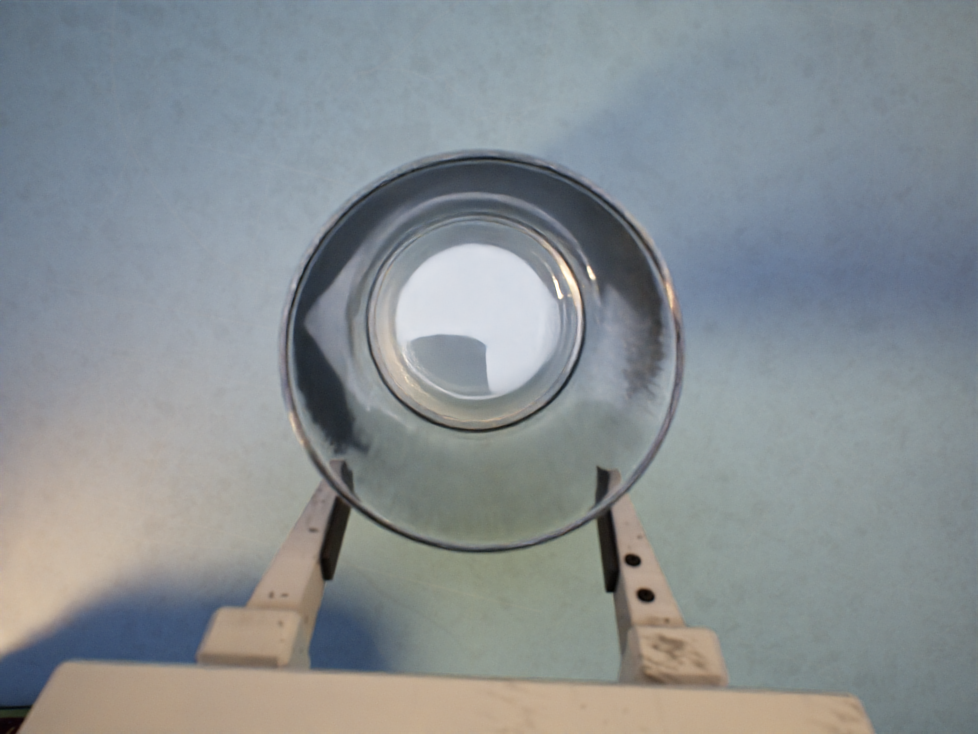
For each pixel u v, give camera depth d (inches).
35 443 9.11
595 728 4.08
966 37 8.90
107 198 8.71
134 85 8.54
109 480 9.23
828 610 9.97
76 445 9.14
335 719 4.06
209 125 8.64
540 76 8.74
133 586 9.45
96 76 8.50
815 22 8.79
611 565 5.74
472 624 9.75
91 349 8.97
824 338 9.39
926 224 9.23
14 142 8.57
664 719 4.14
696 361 9.35
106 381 9.04
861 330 9.40
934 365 9.51
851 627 10.02
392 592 9.63
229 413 9.17
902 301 9.36
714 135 8.94
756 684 10.08
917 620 10.05
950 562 9.94
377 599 9.63
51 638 9.50
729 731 4.09
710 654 4.88
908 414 9.60
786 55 8.84
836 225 9.18
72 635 9.51
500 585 9.69
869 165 9.08
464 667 9.84
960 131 9.07
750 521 9.72
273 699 4.15
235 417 9.18
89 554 9.36
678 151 8.95
